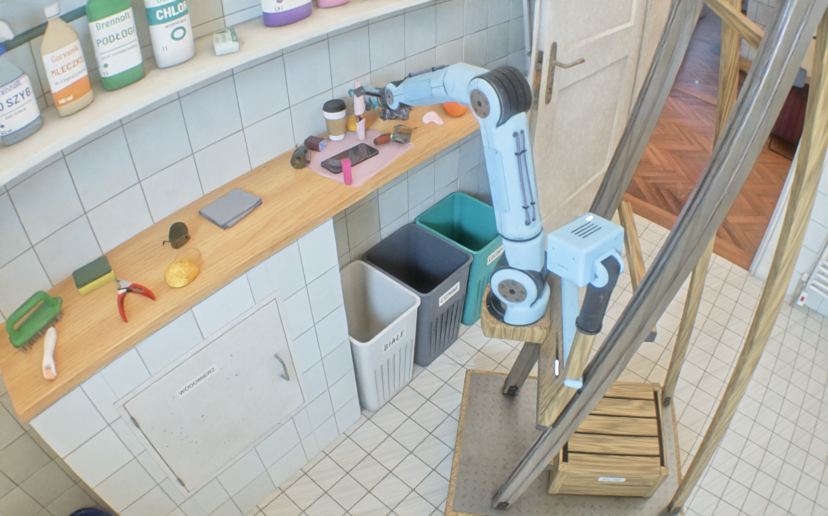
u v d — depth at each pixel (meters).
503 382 1.813
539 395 1.181
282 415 1.521
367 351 1.653
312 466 1.759
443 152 2.069
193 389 1.192
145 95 0.865
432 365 2.088
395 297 1.851
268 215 1.249
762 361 2.005
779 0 0.513
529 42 2.041
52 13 0.715
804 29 0.499
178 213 1.266
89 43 0.904
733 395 0.981
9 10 0.734
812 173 0.630
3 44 0.751
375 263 1.996
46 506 1.253
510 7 1.961
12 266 0.964
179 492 1.307
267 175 1.380
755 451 1.681
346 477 1.729
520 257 1.150
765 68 0.557
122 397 1.031
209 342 1.174
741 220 2.764
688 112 3.811
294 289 1.329
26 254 0.985
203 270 1.109
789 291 2.285
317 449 1.779
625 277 2.433
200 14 1.076
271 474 1.626
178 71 0.941
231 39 0.990
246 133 1.342
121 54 0.866
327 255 1.369
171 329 1.074
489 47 1.981
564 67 1.679
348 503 1.655
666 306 0.845
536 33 1.615
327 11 1.185
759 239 2.633
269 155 1.436
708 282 2.391
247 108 1.307
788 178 2.046
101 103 0.861
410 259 2.153
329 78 1.469
